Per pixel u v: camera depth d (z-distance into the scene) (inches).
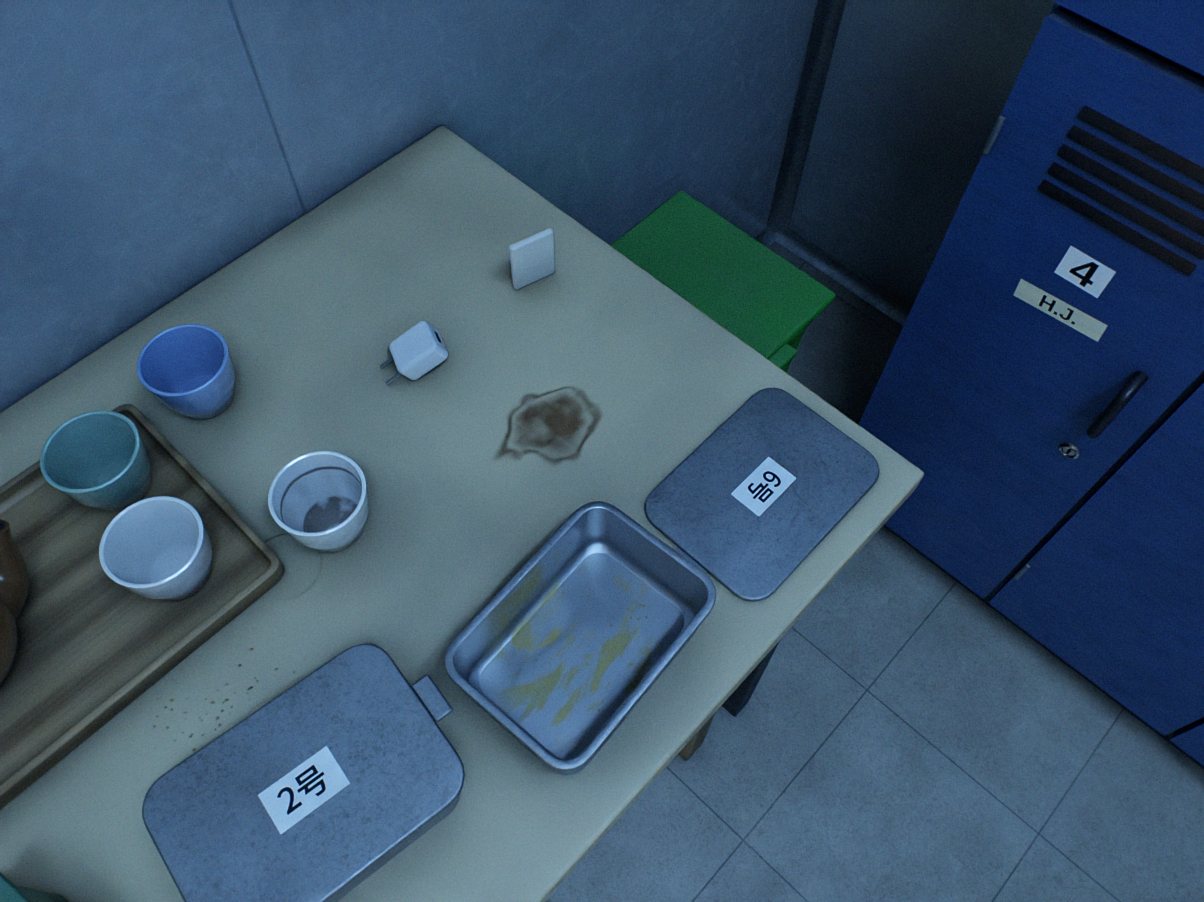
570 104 45.99
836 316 72.01
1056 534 49.13
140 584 26.59
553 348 34.11
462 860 25.47
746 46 55.11
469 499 30.99
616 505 30.93
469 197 37.84
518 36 40.33
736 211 68.65
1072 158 35.10
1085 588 50.22
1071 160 35.16
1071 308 39.47
